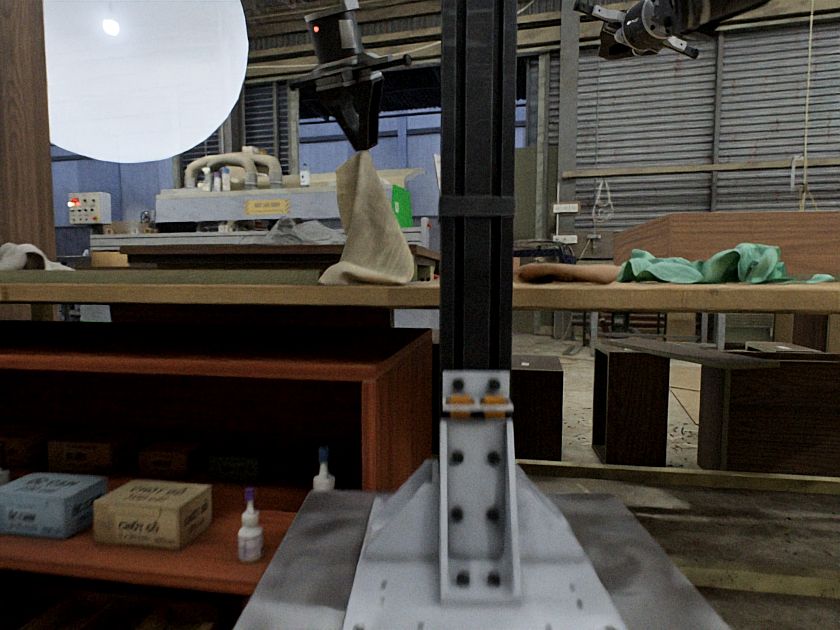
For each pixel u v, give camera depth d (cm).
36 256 129.4
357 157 68.2
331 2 686.3
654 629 39.0
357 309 185.4
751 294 53.8
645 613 40.8
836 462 180.3
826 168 573.0
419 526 46.3
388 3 665.5
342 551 49.9
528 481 51.5
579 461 211.9
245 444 122.2
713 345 458.2
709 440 196.9
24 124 253.6
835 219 114.1
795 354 199.2
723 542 147.7
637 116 619.3
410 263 67.6
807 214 114.8
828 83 565.6
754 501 174.7
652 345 205.1
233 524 86.9
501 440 45.0
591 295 56.3
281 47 712.6
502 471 45.2
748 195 595.3
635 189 625.5
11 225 248.9
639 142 622.7
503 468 45.2
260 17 713.6
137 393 125.7
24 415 131.2
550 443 201.9
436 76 800.7
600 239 632.9
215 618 97.9
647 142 619.8
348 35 60.2
